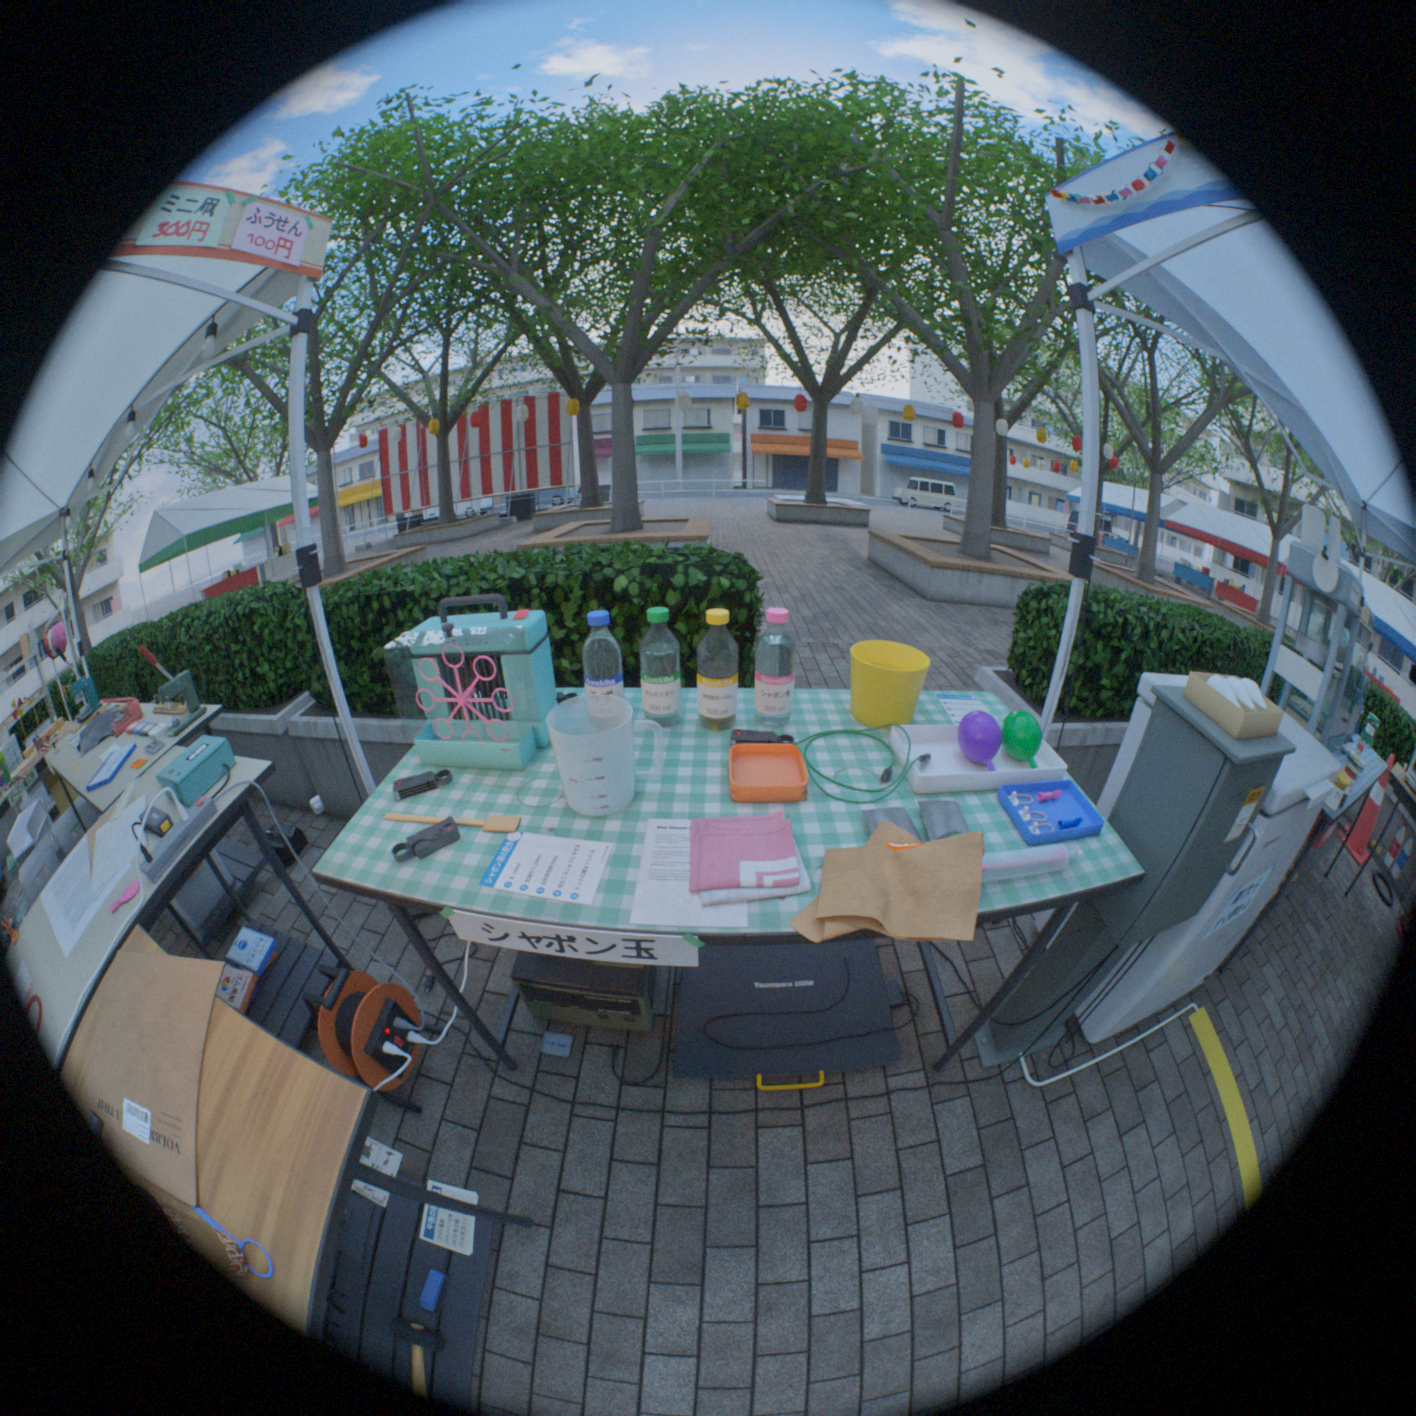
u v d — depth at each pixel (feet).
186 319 1.311
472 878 1.745
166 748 2.408
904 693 2.631
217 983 0.938
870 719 2.784
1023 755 2.271
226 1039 0.757
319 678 4.539
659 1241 1.609
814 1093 2.655
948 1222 1.445
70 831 2.242
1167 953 1.800
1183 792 1.364
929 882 1.561
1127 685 4.140
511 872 1.790
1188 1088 1.415
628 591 4.017
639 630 4.190
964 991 3.260
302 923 3.599
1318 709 1.489
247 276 1.431
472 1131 2.206
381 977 3.297
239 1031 0.818
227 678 4.574
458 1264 1.012
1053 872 1.631
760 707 2.768
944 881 1.538
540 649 2.522
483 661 2.423
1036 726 2.252
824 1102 2.560
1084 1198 1.120
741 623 4.215
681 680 4.405
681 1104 2.628
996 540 31.261
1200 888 1.433
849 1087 2.662
